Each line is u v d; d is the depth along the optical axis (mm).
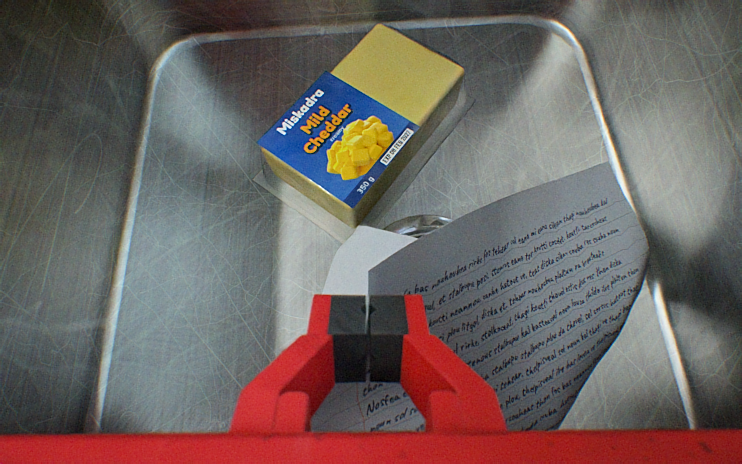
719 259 211
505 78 314
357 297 110
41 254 211
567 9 318
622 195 240
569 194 222
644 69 259
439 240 152
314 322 101
